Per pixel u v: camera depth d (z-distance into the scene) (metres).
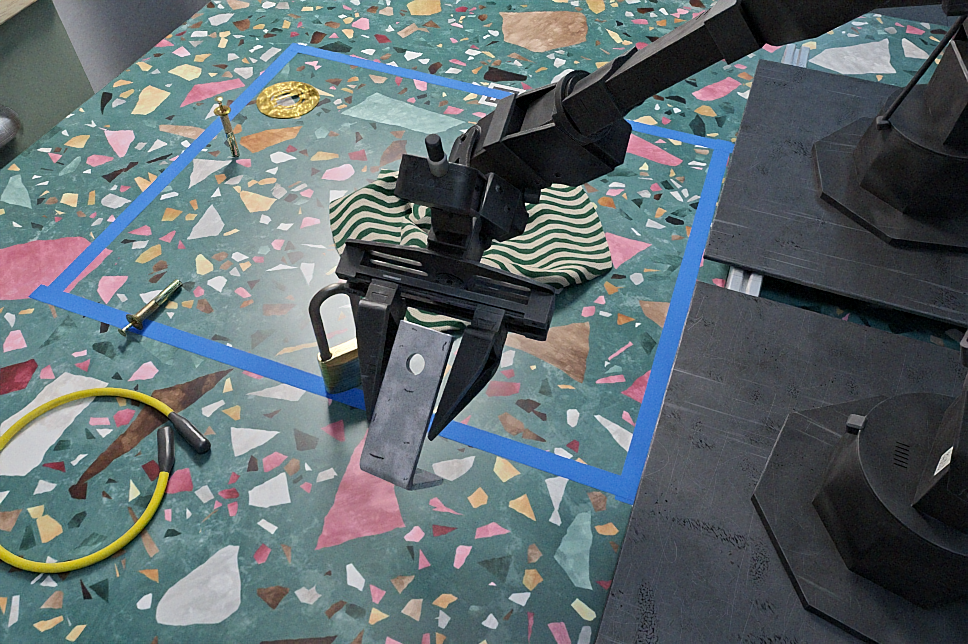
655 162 0.880
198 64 1.009
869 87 0.916
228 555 0.575
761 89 0.912
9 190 0.844
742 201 0.782
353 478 0.617
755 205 0.778
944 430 0.495
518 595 0.557
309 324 0.721
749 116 0.877
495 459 0.629
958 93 0.694
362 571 0.568
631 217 0.819
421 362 0.693
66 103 1.080
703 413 0.616
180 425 0.635
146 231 0.803
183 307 0.735
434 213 0.486
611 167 0.496
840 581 0.518
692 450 0.594
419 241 0.726
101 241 0.792
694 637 0.503
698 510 0.561
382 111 0.942
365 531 0.588
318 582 0.562
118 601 0.553
